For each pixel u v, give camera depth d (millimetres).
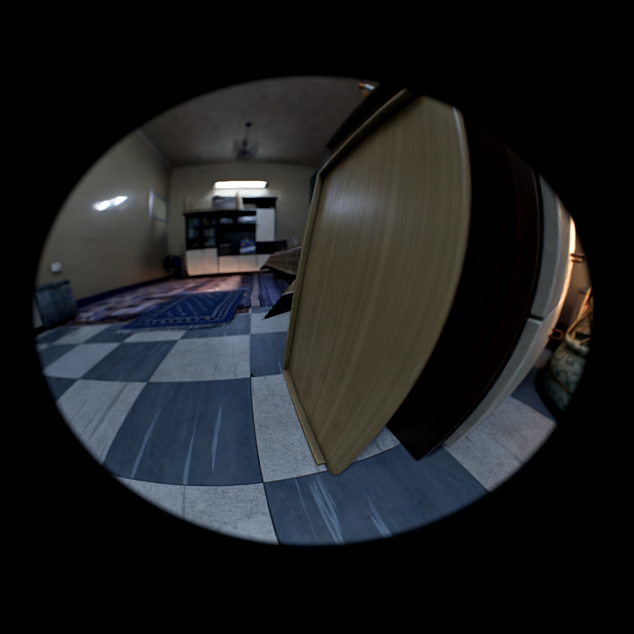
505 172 69
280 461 208
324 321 260
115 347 491
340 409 190
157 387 342
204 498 118
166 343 579
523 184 60
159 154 1787
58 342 409
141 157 1402
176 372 417
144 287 2289
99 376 313
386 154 128
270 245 3994
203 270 3387
